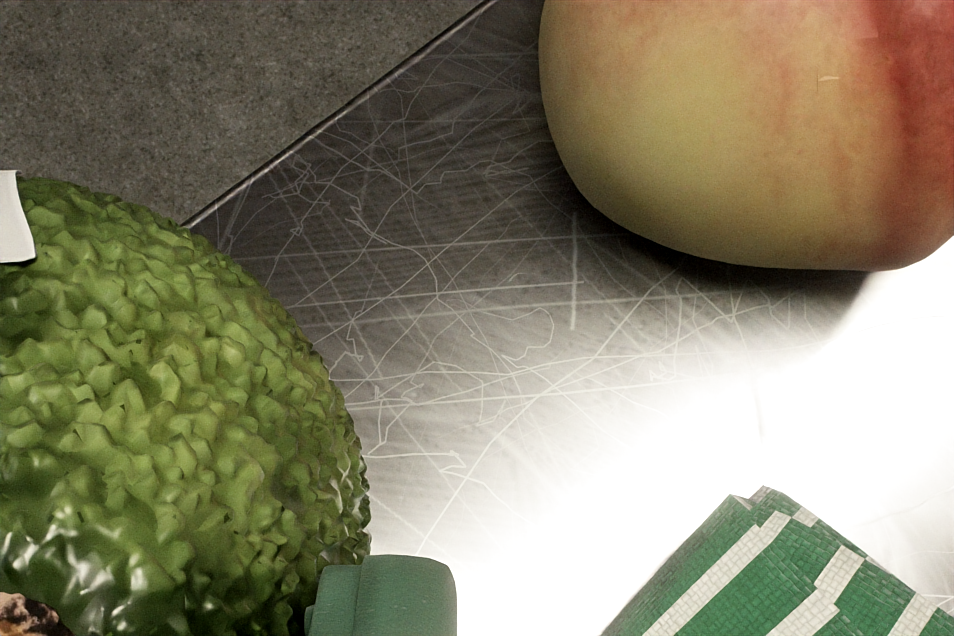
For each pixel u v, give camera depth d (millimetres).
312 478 149
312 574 144
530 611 305
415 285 313
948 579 310
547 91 282
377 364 310
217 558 128
